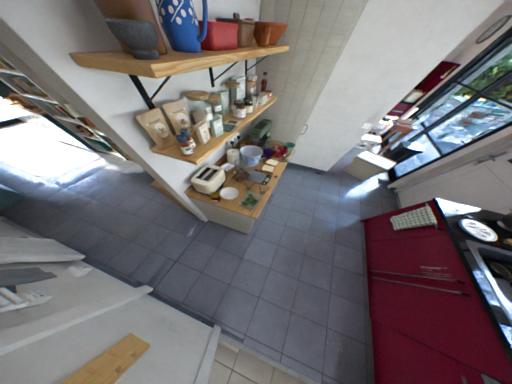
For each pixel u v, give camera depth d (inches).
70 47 13.03
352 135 71.68
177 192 38.08
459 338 29.75
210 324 46.00
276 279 56.78
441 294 35.24
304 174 99.76
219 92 32.60
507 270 37.10
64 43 12.66
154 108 22.35
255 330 46.87
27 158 96.65
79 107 16.88
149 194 81.58
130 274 55.52
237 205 40.70
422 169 77.62
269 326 47.67
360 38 44.46
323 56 36.57
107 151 101.47
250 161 47.69
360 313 51.07
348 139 74.21
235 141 56.84
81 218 69.85
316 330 47.58
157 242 64.03
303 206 81.33
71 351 23.20
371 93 55.05
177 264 58.59
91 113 17.15
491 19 85.24
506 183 49.97
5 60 55.32
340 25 31.45
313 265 60.88
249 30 24.34
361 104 59.19
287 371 41.49
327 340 46.15
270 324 48.00
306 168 103.78
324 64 37.81
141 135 22.50
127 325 32.91
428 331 34.27
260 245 65.42
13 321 24.30
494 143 55.54
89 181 85.83
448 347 30.48
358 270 60.45
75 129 89.88
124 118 19.39
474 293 30.75
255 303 51.49
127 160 100.38
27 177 85.51
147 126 20.58
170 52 16.44
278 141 65.42
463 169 64.01
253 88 39.98
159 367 26.17
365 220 73.71
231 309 50.06
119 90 17.54
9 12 10.14
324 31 32.95
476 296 30.32
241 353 43.40
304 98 46.51
